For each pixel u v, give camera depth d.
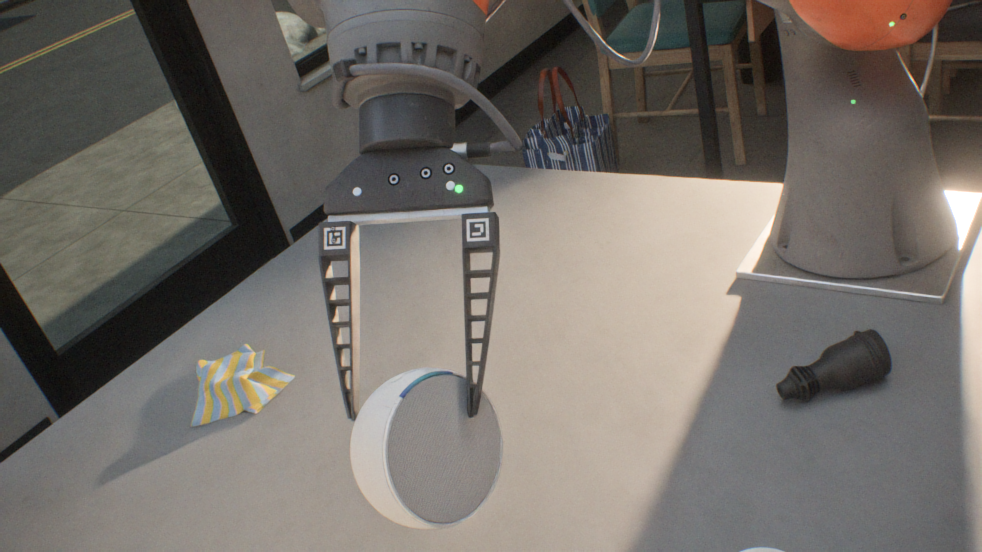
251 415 1.226
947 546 0.789
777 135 3.182
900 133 1.062
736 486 0.906
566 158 2.962
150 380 1.373
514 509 0.955
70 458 1.245
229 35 2.970
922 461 0.875
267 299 1.507
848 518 0.840
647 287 1.255
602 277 1.307
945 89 3.122
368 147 0.553
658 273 1.279
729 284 1.212
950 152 2.785
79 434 1.292
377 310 1.385
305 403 1.219
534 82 4.313
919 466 0.871
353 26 0.537
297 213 3.307
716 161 2.722
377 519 0.993
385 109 0.543
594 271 1.326
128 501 1.130
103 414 1.322
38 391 2.541
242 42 3.018
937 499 0.833
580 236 1.427
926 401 0.942
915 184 1.093
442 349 1.249
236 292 1.558
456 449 0.537
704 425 0.993
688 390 1.049
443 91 0.556
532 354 1.186
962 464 0.860
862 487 0.866
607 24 4.829
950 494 0.834
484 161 3.634
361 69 0.528
